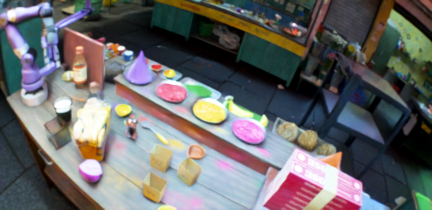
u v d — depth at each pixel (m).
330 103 1.742
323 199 0.488
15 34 0.573
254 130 0.875
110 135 0.802
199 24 3.839
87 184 0.611
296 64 3.139
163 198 0.667
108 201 0.594
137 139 0.829
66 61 1.026
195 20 3.622
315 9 3.576
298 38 3.143
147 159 0.770
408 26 4.270
